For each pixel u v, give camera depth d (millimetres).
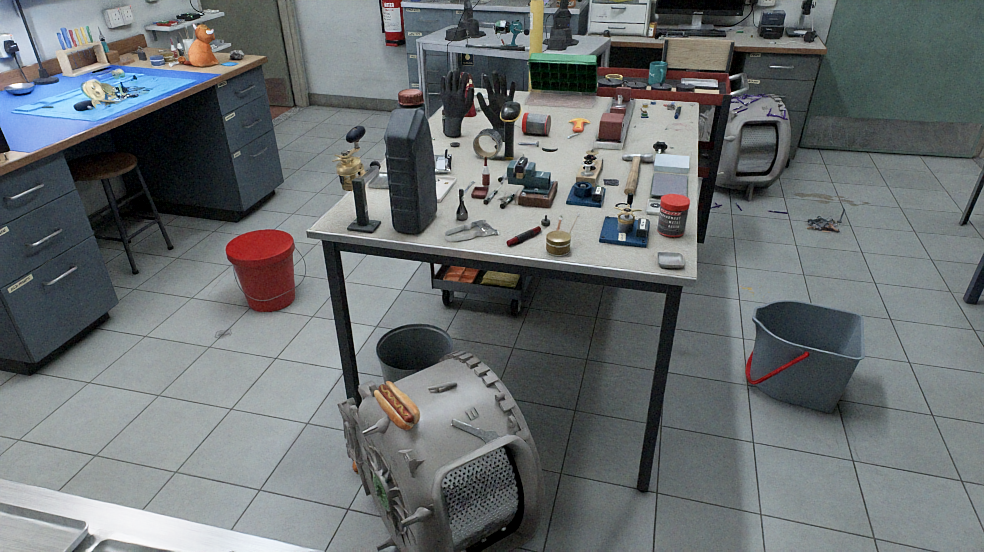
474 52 3909
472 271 2929
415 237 1795
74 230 2575
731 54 3883
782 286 3064
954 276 3128
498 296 2770
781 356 2316
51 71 3191
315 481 2102
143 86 3037
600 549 1885
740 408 2373
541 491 1661
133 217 3343
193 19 3876
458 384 1694
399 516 1700
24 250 2388
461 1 4433
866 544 1903
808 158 4405
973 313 2871
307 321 2850
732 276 3142
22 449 2239
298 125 5066
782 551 1882
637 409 2370
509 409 1655
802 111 4025
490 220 1880
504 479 1635
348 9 5012
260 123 3635
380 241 1787
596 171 2104
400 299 2992
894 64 4180
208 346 2706
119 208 3699
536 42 3028
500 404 1657
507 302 2965
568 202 1962
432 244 1760
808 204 3806
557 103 2824
